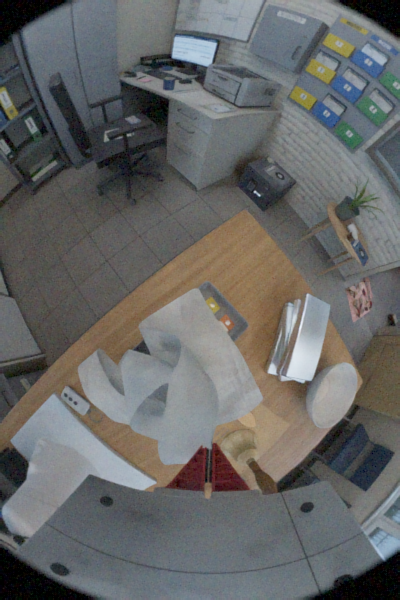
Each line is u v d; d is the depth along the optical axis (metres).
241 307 0.342
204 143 0.922
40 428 0.219
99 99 0.742
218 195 1.456
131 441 0.268
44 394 0.249
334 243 1.435
